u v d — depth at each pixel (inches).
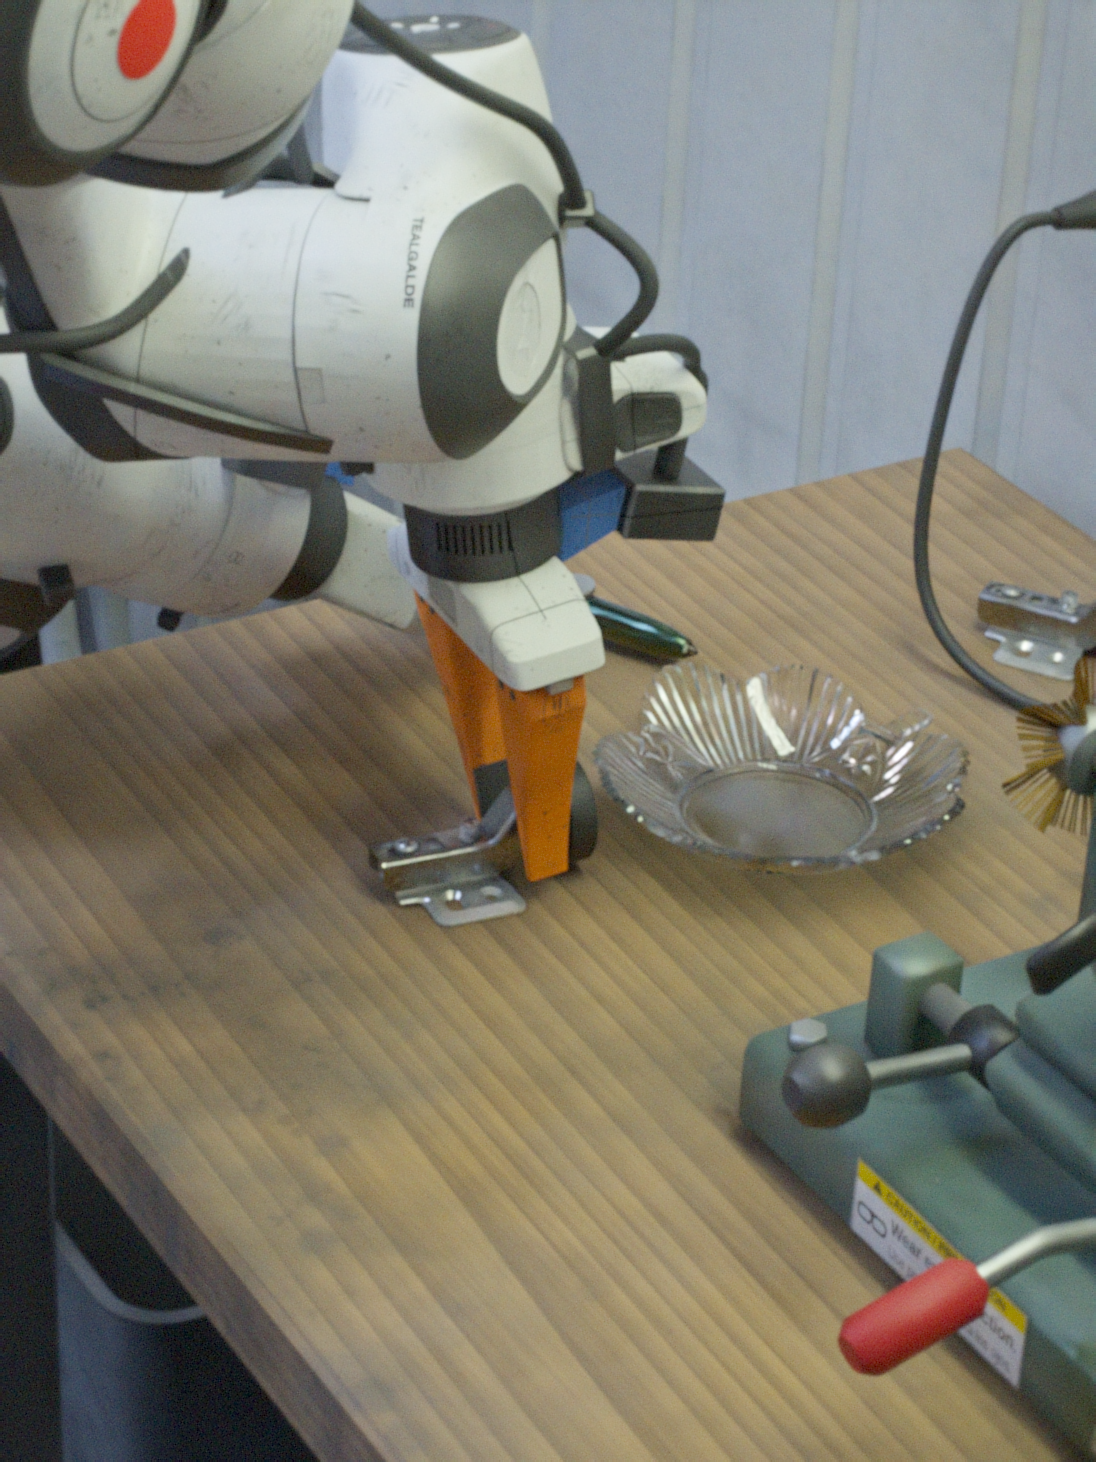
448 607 58.04
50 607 59.32
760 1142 55.21
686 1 82.79
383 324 50.58
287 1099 55.61
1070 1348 49.14
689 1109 55.83
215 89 43.11
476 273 50.86
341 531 61.95
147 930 59.26
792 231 80.91
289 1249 52.59
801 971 59.08
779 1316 51.80
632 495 57.92
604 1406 50.04
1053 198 72.69
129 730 64.48
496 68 52.86
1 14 35.36
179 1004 57.57
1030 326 74.89
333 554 61.93
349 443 51.81
